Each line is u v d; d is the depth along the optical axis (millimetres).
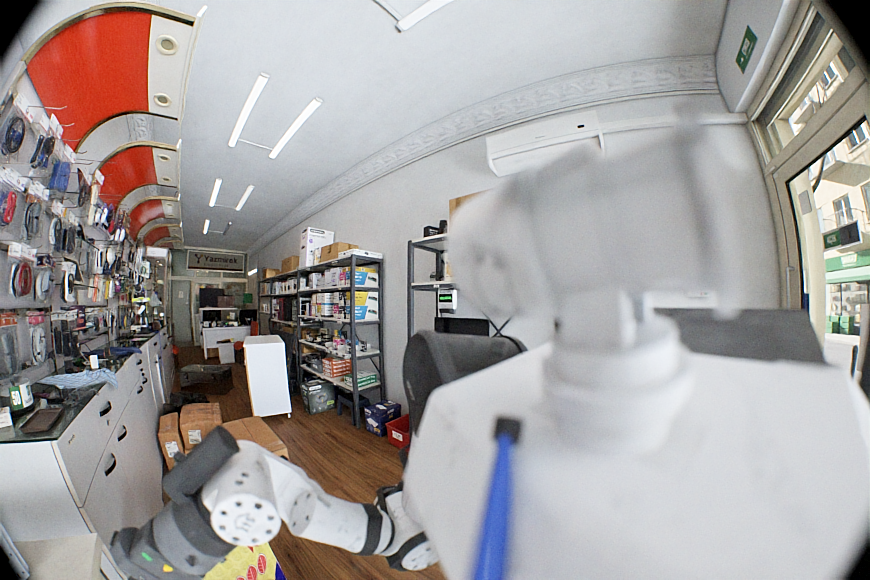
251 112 1518
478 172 1969
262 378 2220
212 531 125
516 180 78
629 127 1179
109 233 901
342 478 1533
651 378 58
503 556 53
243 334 5085
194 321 5498
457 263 106
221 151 1926
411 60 1287
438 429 136
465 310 2068
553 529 53
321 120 1858
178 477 131
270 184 2946
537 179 77
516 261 78
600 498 53
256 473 180
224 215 3728
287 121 1770
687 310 168
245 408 2433
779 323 74
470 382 169
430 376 243
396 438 2039
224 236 5006
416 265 2393
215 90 1126
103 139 580
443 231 1722
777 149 506
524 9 811
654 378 58
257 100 1402
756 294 760
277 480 233
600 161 57
